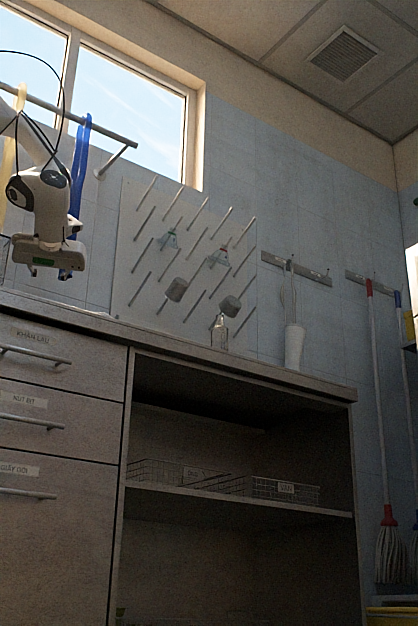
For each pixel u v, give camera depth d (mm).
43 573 1387
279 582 2157
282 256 2960
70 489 1482
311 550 2079
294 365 2601
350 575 1930
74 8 2710
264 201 3011
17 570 1358
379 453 2907
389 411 3042
